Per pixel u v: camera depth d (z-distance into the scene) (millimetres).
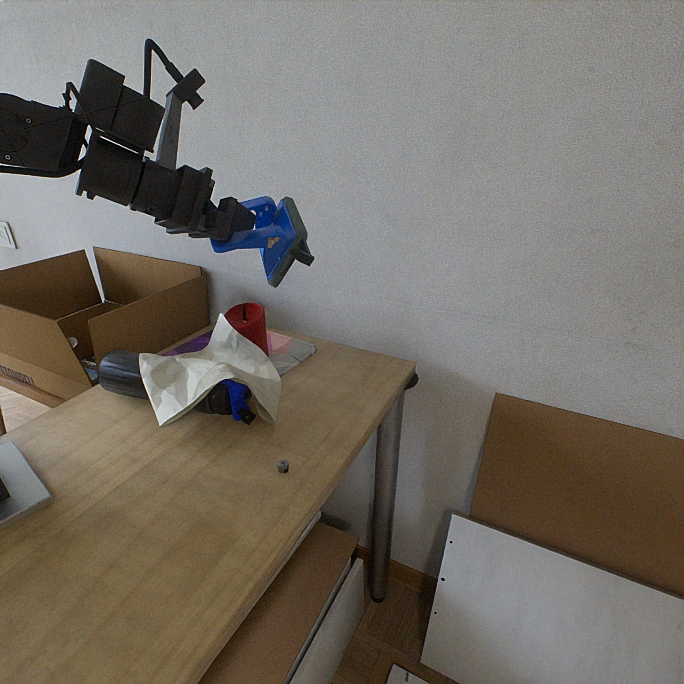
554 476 835
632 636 816
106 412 698
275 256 523
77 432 653
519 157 665
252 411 702
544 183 664
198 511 523
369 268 862
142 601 426
